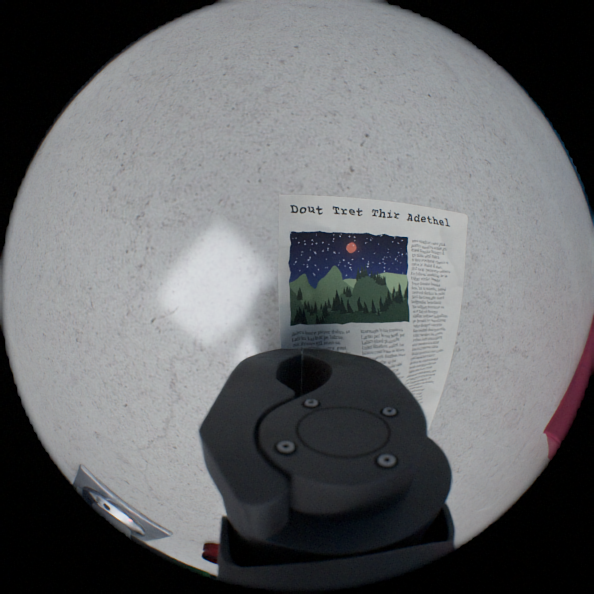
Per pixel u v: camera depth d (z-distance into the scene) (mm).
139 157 172
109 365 187
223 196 184
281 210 188
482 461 244
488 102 195
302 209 189
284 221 189
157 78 163
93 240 175
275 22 165
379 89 185
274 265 193
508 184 206
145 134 170
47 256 169
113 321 184
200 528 215
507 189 207
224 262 189
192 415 199
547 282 225
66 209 168
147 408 194
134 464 199
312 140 185
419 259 202
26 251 163
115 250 179
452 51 183
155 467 201
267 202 187
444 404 222
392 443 59
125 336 186
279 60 173
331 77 180
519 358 229
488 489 261
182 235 184
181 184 179
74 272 175
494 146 201
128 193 175
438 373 214
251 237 189
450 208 202
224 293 191
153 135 171
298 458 55
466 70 188
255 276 192
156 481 203
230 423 67
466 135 196
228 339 195
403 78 185
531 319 226
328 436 63
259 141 182
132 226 178
